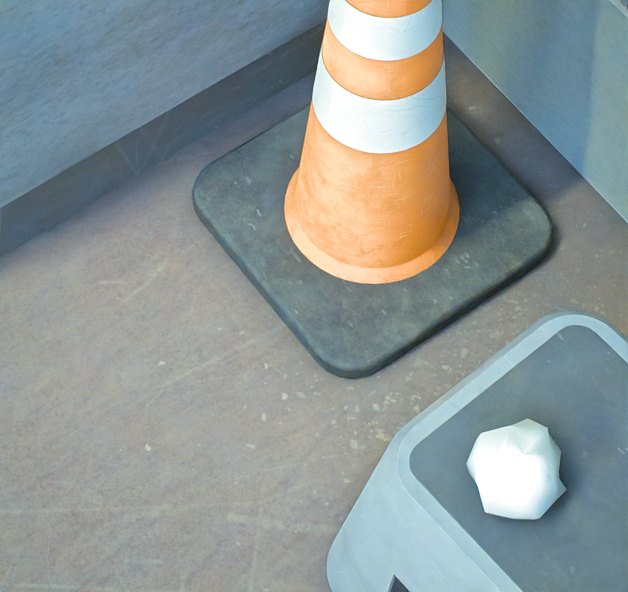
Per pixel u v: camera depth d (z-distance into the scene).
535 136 1.665
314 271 1.560
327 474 1.482
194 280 1.579
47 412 1.509
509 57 1.638
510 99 1.682
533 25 1.566
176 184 1.633
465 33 1.688
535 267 1.590
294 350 1.543
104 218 1.612
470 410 1.268
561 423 1.263
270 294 1.548
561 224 1.614
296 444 1.496
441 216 1.545
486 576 1.203
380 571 1.326
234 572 1.436
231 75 1.610
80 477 1.478
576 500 1.232
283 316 1.544
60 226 1.608
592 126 1.573
